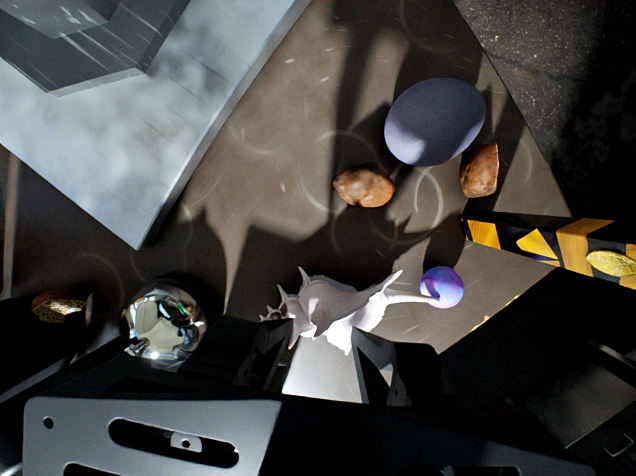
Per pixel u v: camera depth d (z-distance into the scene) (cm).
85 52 14.2
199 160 17.9
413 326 21.0
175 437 5.7
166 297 16.7
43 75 14.4
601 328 104.7
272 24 15.1
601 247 8.5
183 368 6.6
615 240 7.9
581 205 93.7
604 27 81.2
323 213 19.1
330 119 17.9
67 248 19.2
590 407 88.8
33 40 13.9
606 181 92.1
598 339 105.8
